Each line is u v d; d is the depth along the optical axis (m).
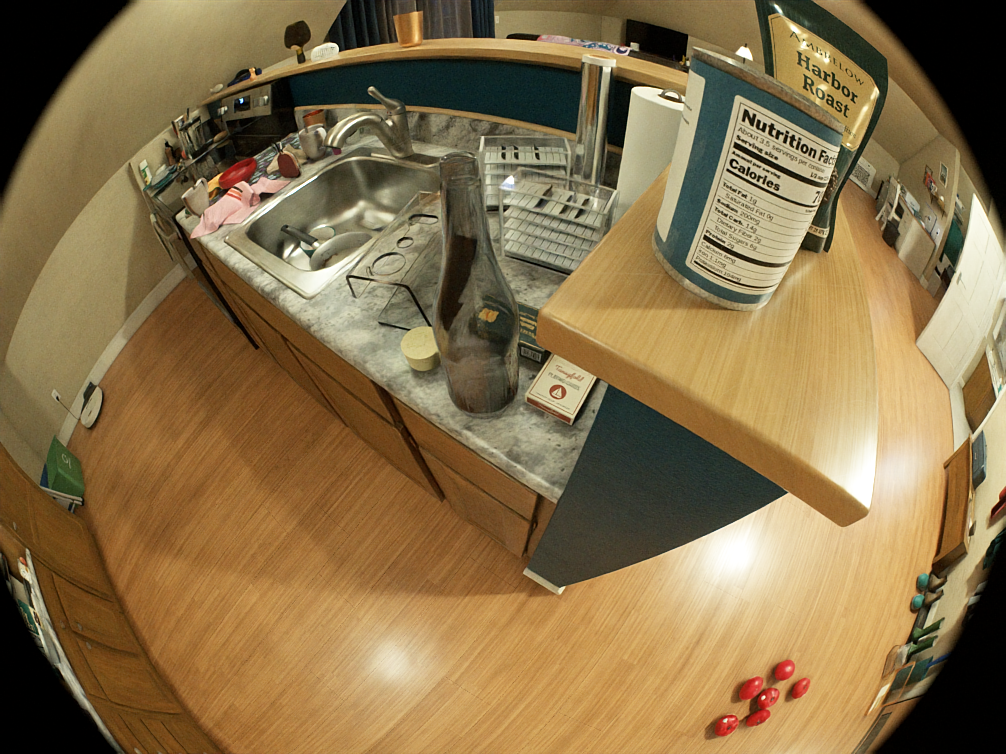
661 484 0.241
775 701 0.706
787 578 1.052
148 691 0.493
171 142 1.367
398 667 1.002
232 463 1.402
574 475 0.321
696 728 0.776
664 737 0.782
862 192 3.343
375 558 1.215
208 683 0.827
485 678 0.986
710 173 0.119
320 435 1.474
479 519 0.991
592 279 0.170
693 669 0.930
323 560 1.203
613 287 0.168
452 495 0.903
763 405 0.133
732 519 0.214
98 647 0.367
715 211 0.128
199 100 1.390
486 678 0.986
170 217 0.931
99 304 1.504
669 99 0.432
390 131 0.766
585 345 0.157
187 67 0.922
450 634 1.073
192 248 1.072
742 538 1.176
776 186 0.102
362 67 0.809
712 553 1.162
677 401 0.145
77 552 0.728
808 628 0.900
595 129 0.559
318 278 0.629
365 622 1.087
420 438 0.636
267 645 0.997
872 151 2.724
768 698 0.727
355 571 1.187
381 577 1.179
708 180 0.122
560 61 0.538
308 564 1.192
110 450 1.405
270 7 0.967
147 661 0.742
